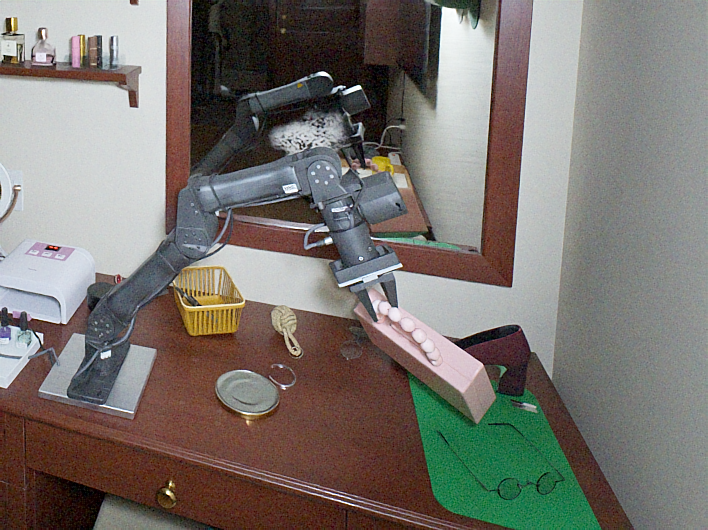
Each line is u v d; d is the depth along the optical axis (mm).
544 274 1222
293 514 938
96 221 1566
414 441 999
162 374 1168
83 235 1584
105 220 1557
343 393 1113
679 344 815
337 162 939
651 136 901
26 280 1353
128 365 1172
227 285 1384
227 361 1206
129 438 1013
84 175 1564
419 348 966
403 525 874
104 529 1174
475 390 917
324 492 906
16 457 1115
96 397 1071
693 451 778
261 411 1057
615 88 1014
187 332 1303
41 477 1159
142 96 1485
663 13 880
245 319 1351
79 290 1402
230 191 1007
